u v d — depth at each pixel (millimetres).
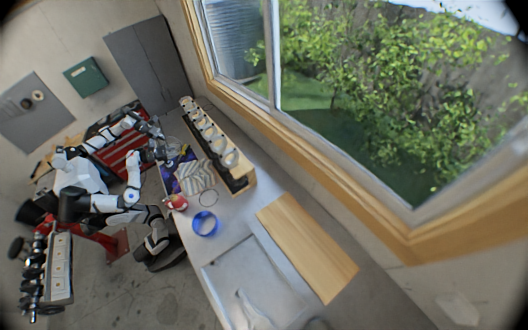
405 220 438
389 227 454
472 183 234
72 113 1529
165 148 939
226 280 636
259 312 548
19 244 1051
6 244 1089
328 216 768
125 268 1482
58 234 867
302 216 772
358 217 565
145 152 859
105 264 1506
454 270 295
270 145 956
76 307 1183
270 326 500
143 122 909
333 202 700
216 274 654
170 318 1193
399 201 440
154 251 1301
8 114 968
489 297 212
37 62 973
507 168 163
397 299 502
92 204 577
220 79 1208
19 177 1369
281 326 513
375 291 540
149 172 2330
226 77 1124
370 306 510
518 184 137
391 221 452
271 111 825
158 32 1349
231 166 807
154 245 1390
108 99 1746
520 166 142
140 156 851
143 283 1388
